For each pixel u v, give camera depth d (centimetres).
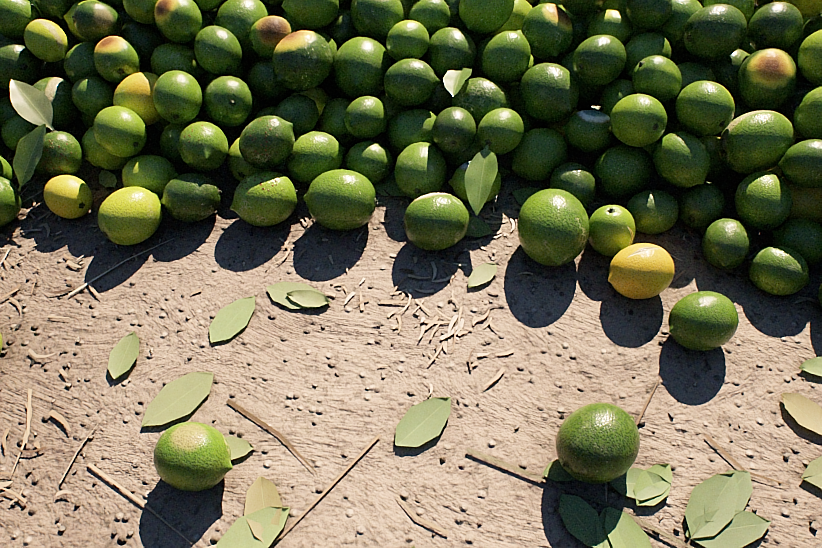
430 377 59.5
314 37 73.6
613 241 64.7
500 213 72.6
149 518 51.7
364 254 69.4
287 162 73.6
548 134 72.2
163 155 76.8
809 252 63.3
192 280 67.8
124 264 69.6
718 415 56.0
